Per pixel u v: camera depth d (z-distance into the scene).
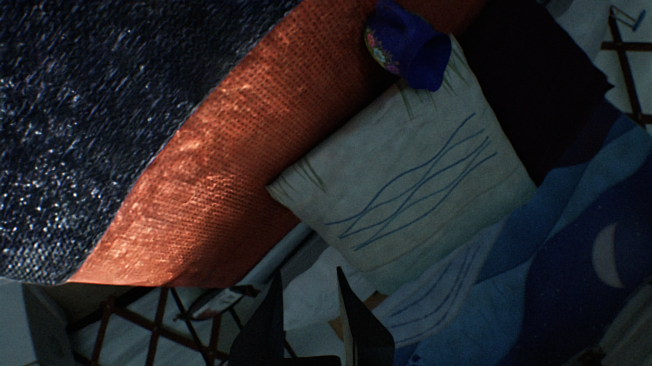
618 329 1.036
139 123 0.396
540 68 0.648
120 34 0.309
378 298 1.273
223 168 0.585
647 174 0.980
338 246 0.731
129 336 1.521
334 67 0.556
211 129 0.507
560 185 1.139
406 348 1.223
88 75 0.315
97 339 1.459
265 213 0.760
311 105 0.594
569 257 1.064
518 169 0.669
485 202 0.685
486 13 0.664
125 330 1.540
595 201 1.065
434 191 0.655
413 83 0.519
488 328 1.109
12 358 0.829
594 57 0.876
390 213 0.669
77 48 0.287
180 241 0.632
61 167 0.362
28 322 0.942
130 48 0.327
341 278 0.229
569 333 0.994
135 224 0.527
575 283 1.036
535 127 0.688
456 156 0.627
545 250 1.112
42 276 0.445
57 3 0.243
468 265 1.218
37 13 0.236
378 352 0.173
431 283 1.257
